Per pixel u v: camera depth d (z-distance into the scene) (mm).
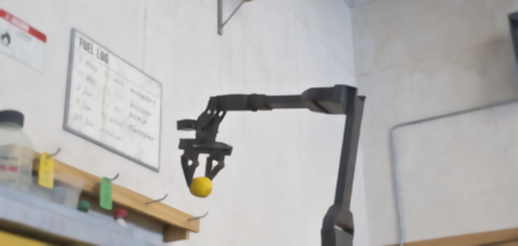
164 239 2286
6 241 1086
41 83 1943
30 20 1955
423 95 4120
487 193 3760
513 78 3893
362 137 4223
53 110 1964
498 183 3749
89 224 1224
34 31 1958
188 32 2699
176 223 2184
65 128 1978
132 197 2018
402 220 3938
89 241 1215
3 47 1844
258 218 2894
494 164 3792
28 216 1104
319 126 3689
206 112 1723
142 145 2277
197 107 2646
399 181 4021
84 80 2089
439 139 3986
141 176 2257
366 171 4139
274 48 3381
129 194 2009
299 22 3735
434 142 3995
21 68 1888
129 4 2390
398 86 4216
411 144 4058
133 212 2172
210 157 1793
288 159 3267
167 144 2423
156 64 2462
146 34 2444
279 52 3424
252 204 2873
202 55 2758
